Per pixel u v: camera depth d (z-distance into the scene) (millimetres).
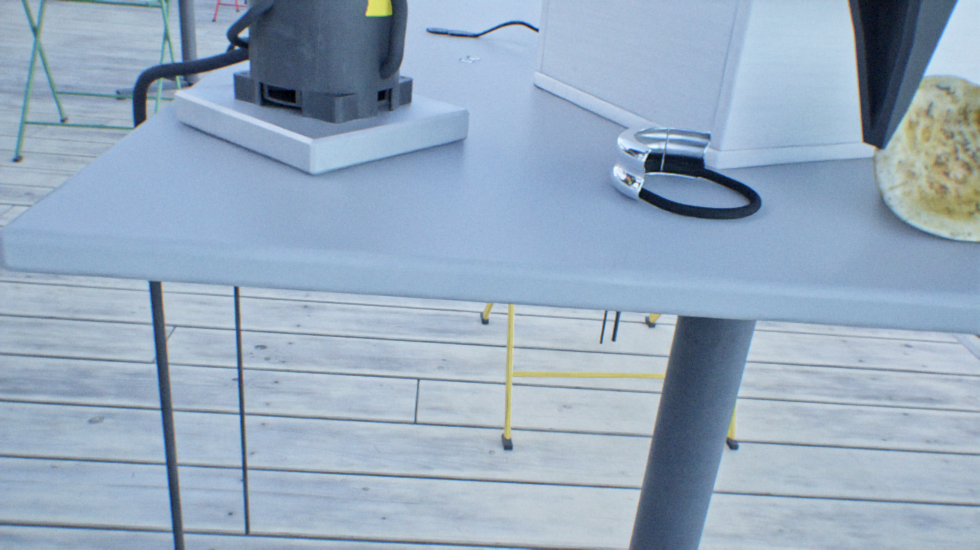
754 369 1721
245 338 1650
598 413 1519
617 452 1418
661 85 380
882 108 297
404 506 1246
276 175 299
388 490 1275
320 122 317
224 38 4463
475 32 638
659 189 324
